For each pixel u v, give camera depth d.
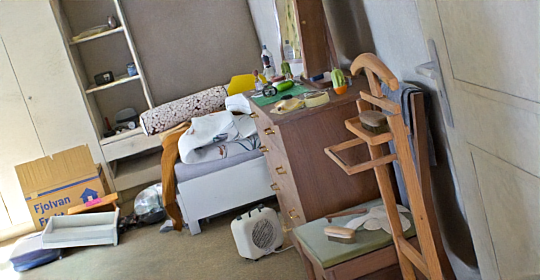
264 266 3.786
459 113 1.806
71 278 4.489
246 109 4.681
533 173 1.475
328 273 2.438
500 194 1.697
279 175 3.346
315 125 2.817
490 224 1.833
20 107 5.651
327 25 3.262
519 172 1.536
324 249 2.521
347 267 2.454
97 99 6.285
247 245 3.845
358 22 3.052
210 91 5.468
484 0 1.450
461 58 1.675
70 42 5.733
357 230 2.577
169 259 4.308
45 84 5.646
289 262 3.742
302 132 2.814
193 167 4.461
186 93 6.416
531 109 1.384
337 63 3.300
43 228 5.437
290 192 3.112
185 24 6.305
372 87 2.151
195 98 5.431
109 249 4.833
